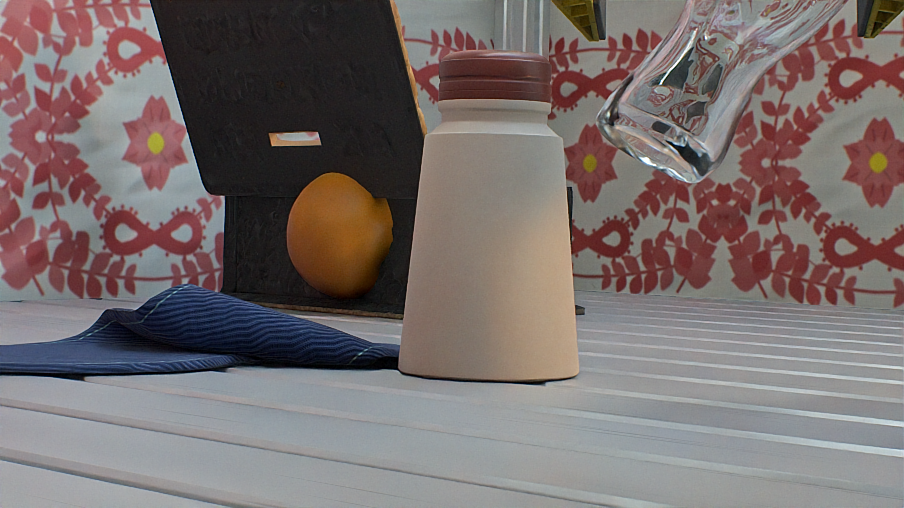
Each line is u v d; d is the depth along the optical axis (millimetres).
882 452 412
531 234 553
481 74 557
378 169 857
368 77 837
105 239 982
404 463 371
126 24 988
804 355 686
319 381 546
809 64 1092
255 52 889
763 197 1115
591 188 1210
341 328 780
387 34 816
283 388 517
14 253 937
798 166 1097
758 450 404
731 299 1132
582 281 1216
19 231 939
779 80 1106
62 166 958
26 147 940
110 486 331
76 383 518
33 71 942
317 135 1105
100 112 976
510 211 551
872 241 1062
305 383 533
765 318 934
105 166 980
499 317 548
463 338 549
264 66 889
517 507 318
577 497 338
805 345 740
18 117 936
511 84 557
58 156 956
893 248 1053
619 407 487
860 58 1067
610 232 1199
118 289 990
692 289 1153
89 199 973
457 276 552
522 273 551
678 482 352
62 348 597
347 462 382
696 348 710
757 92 1118
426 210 563
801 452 402
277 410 461
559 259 561
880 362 661
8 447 381
